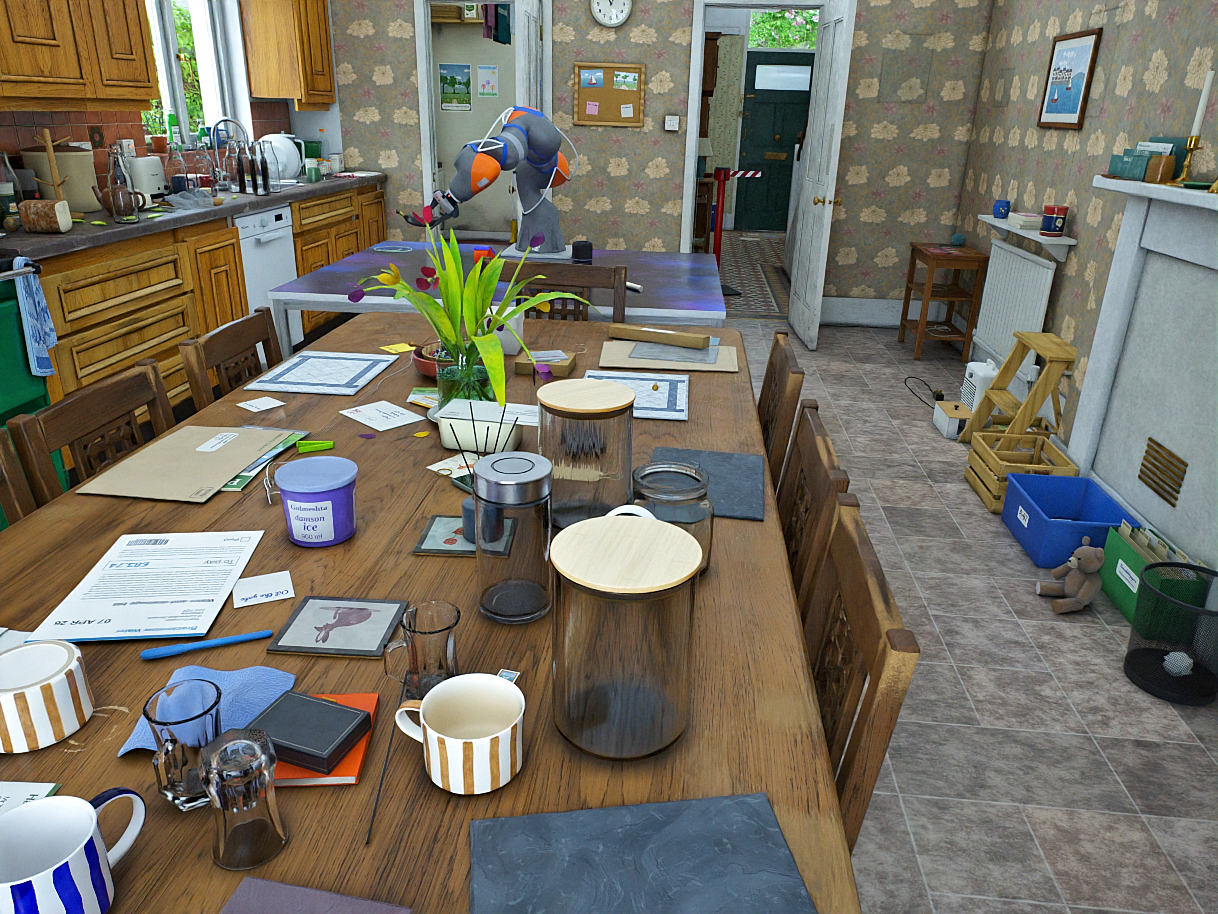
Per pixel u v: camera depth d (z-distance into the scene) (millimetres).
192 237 3733
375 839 790
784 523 1720
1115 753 2026
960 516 3209
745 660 1064
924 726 2097
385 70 5728
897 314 5991
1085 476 3158
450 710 907
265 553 1281
